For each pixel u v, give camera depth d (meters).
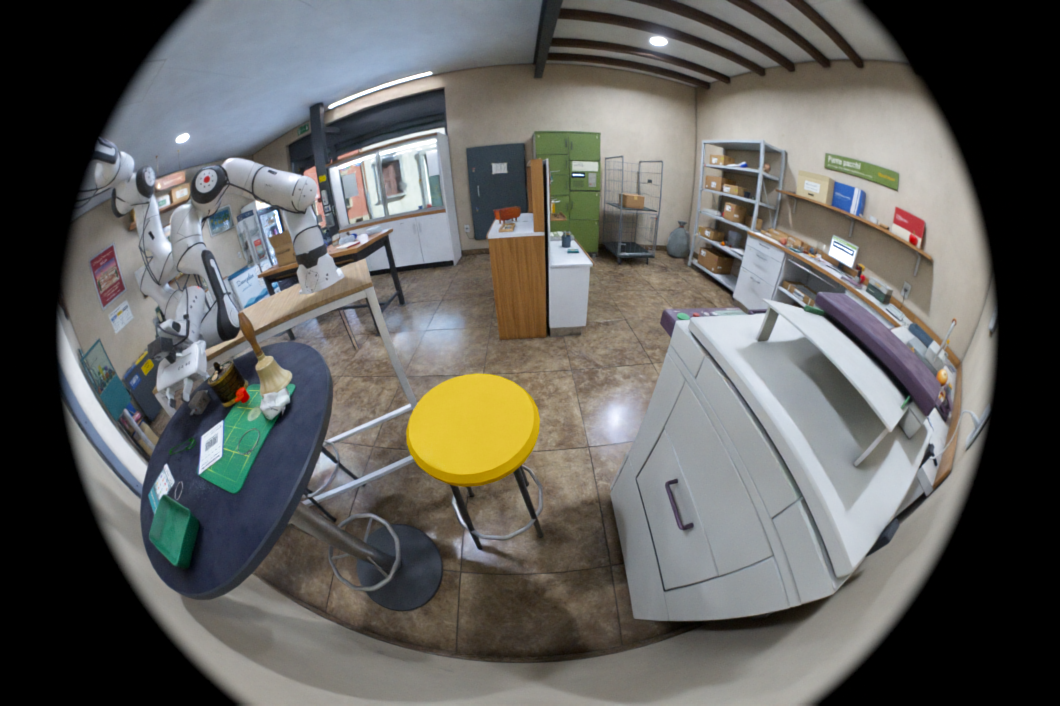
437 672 0.274
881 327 0.237
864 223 0.850
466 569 0.801
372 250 2.222
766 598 0.146
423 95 2.846
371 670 0.181
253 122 1.597
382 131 3.271
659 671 0.203
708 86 2.278
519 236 1.721
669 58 1.842
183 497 0.114
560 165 3.145
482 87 2.800
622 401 1.561
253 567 0.110
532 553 0.867
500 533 0.948
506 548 0.888
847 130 0.652
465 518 0.705
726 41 1.067
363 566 0.728
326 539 0.456
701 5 0.692
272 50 0.622
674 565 0.434
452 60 2.244
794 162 1.505
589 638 0.528
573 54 2.242
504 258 1.804
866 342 0.243
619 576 0.739
